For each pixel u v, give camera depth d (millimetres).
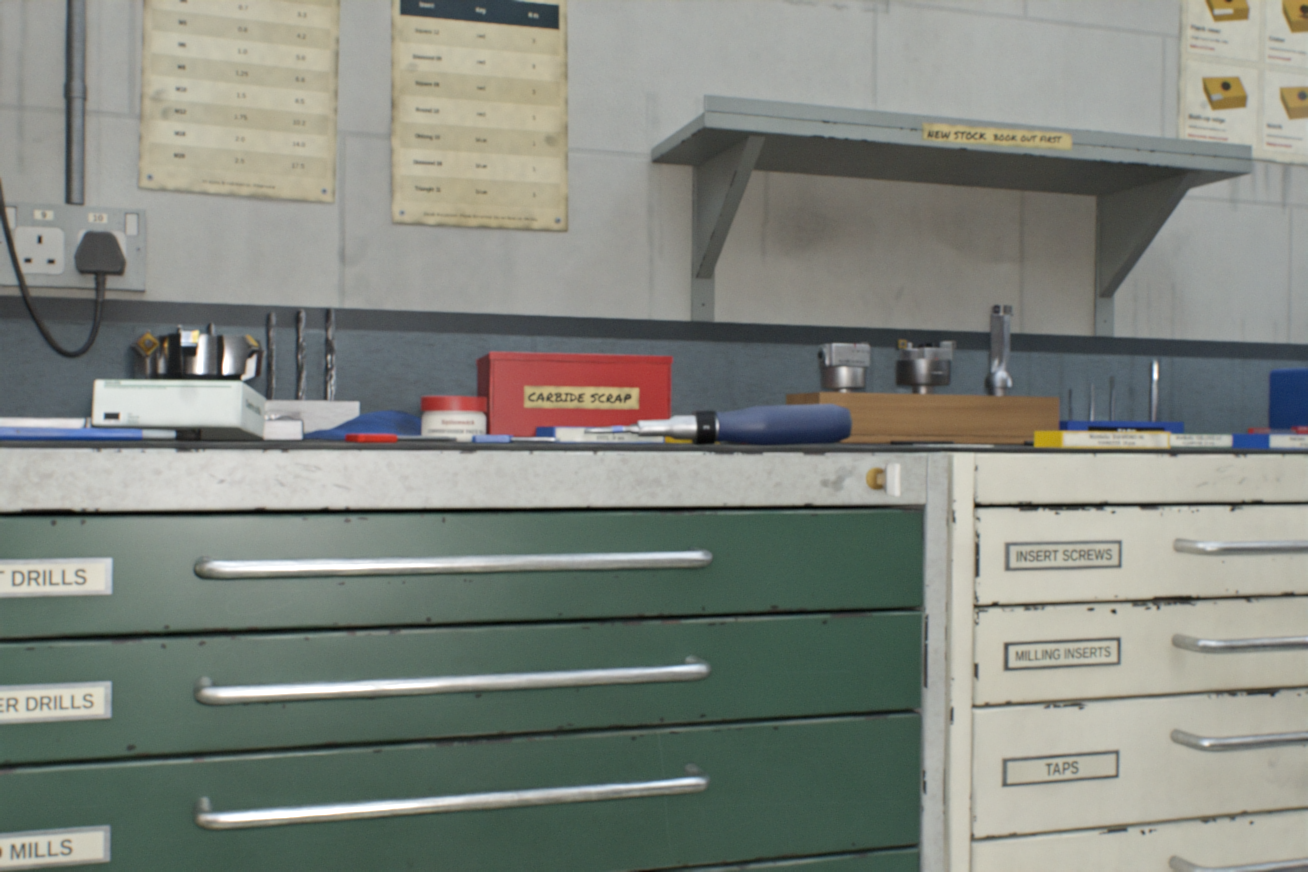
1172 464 1018
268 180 1464
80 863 783
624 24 1590
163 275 1435
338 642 828
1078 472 992
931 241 1720
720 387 1633
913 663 952
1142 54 1816
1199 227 1848
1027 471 979
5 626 770
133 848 793
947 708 967
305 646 822
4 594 769
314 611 824
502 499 859
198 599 803
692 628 900
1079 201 1788
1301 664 1058
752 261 1644
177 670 799
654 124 1603
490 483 856
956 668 963
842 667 935
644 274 1601
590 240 1580
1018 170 1622
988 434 1462
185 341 948
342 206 1491
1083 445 1084
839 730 935
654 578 891
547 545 868
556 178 1564
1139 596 1010
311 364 1483
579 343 1577
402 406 1514
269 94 1463
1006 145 1523
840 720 935
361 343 1499
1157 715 1017
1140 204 1711
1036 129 1536
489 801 819
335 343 1349
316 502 823
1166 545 1017
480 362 1410
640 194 1598
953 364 1732
